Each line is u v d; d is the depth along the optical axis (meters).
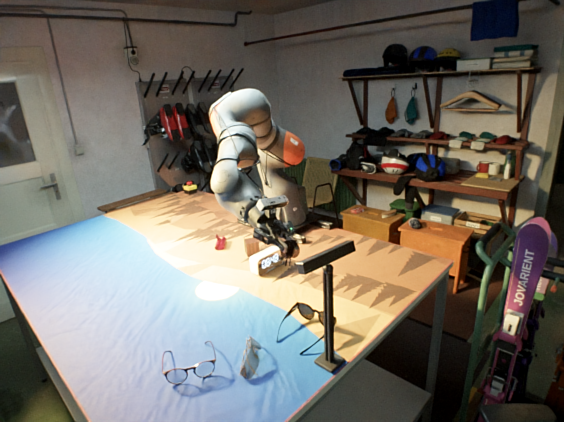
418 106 3.366
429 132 3.196
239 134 1.232
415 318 2.549
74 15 2.711
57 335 1.174
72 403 1.761
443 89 3.167
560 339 2.234
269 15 4.177
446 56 2.823
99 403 0.902
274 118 4.561
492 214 3.187
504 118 2.903
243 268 1.519
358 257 1.537
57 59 2.764
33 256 1.779
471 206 3.296
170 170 3.616
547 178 2.811
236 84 4.046
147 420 0.847
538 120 2.744
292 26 4.080
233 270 1.509
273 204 1.014
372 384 1.755
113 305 1.322
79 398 0.921
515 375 1.577
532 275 1.246
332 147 4.195
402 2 3.183
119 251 1.765
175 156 3.426
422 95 3.310
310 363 0.987
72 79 2.888
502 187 2.647
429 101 3.141
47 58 2.735
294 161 1.730
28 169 2.766
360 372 1.833
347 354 1.008
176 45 3.456
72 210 3.073
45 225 2.939
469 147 3.159
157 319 1.224
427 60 2.941
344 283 1.354
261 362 1.004
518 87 2.594
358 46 3.602
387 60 3.269
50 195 2.913
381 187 3.900
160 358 1.045
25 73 2.626
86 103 3.000
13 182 2.720
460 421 1.493
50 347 1.119
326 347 0.961
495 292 2.760
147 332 1.161
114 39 3.051
